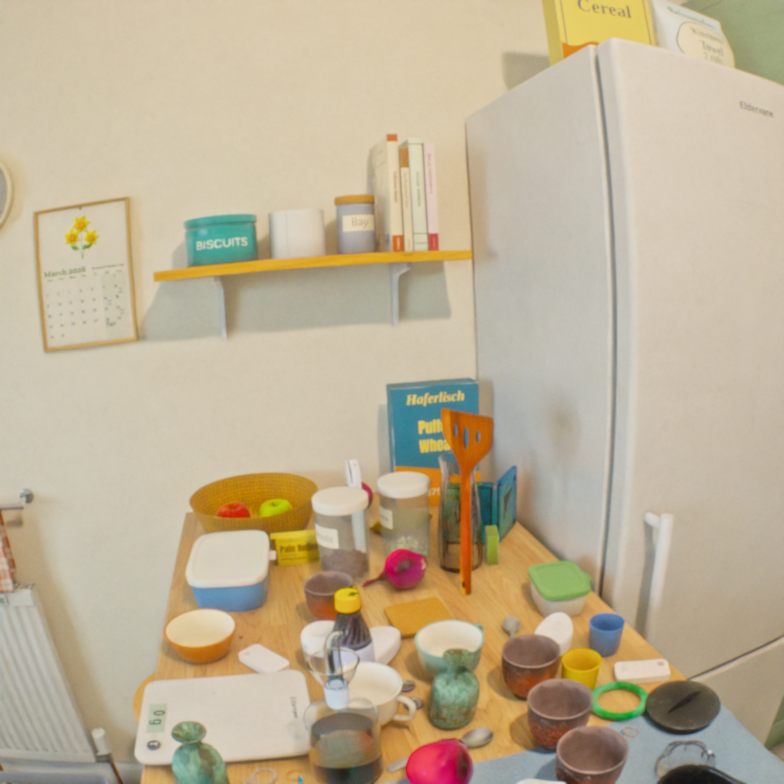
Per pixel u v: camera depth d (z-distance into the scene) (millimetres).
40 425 1286
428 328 1440
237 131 1256
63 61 1121
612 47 734
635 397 843
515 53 1344
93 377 1295
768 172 825
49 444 1299
